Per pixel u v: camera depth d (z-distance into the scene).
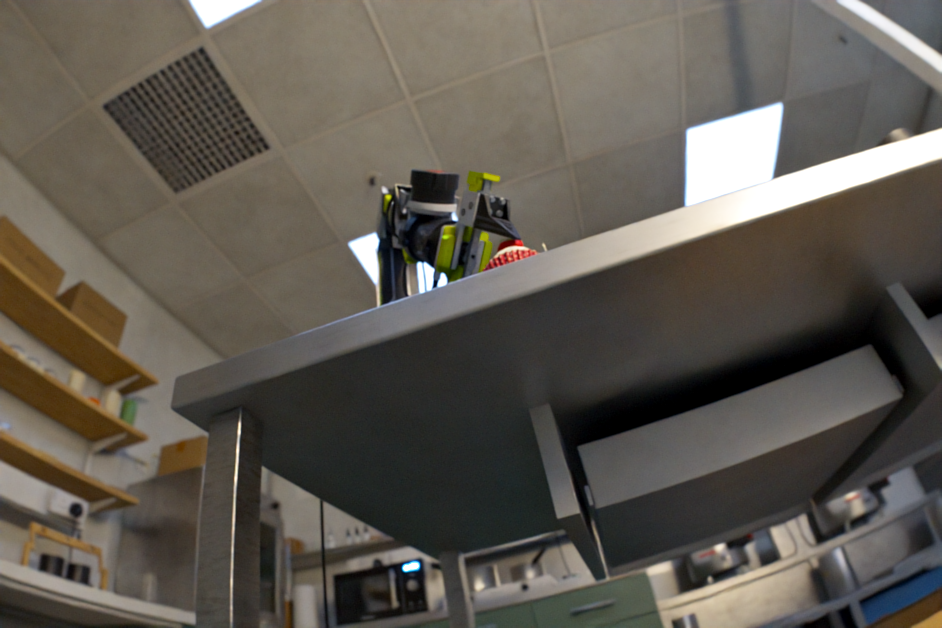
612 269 0.420
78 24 1.520
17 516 1.478
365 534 2.643
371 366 0.471
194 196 2.239
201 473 1.964
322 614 2.624
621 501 0.563
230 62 1.801
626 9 1.881
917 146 0.386
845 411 0.530
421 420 0.566
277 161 2.190
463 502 0.802
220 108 1.942
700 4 1.883
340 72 1.929
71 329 1.814
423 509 0.800
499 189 2.525
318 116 2.061
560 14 1.873
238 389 0.466
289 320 3.018
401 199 0.678
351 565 2.546
